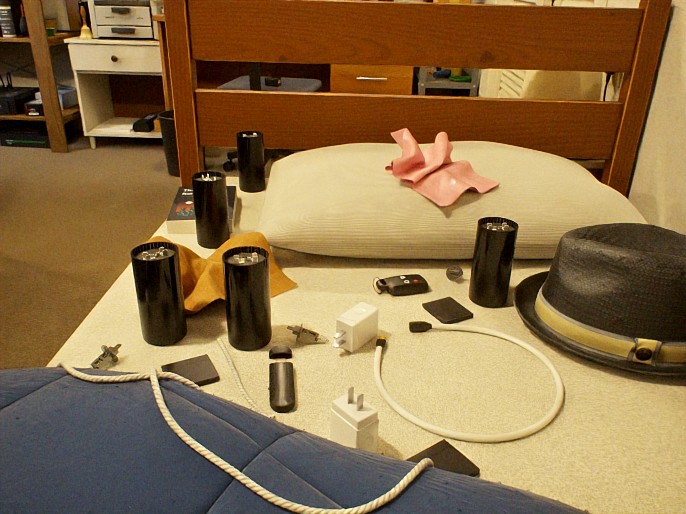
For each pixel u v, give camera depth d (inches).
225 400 19.92
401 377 26.00
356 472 17.59
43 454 18.33
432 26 46.23
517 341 28.34
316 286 33.26
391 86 119.27
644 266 26.13
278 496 16.73
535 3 87.91
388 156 40.67
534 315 30.59
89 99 133.59
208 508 16.64
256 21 46.51
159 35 116.60
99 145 137.76
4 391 20.85
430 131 49.76
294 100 49.04
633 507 19.83
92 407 19.71
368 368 26.52
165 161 127.54
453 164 37.41
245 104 49.32
